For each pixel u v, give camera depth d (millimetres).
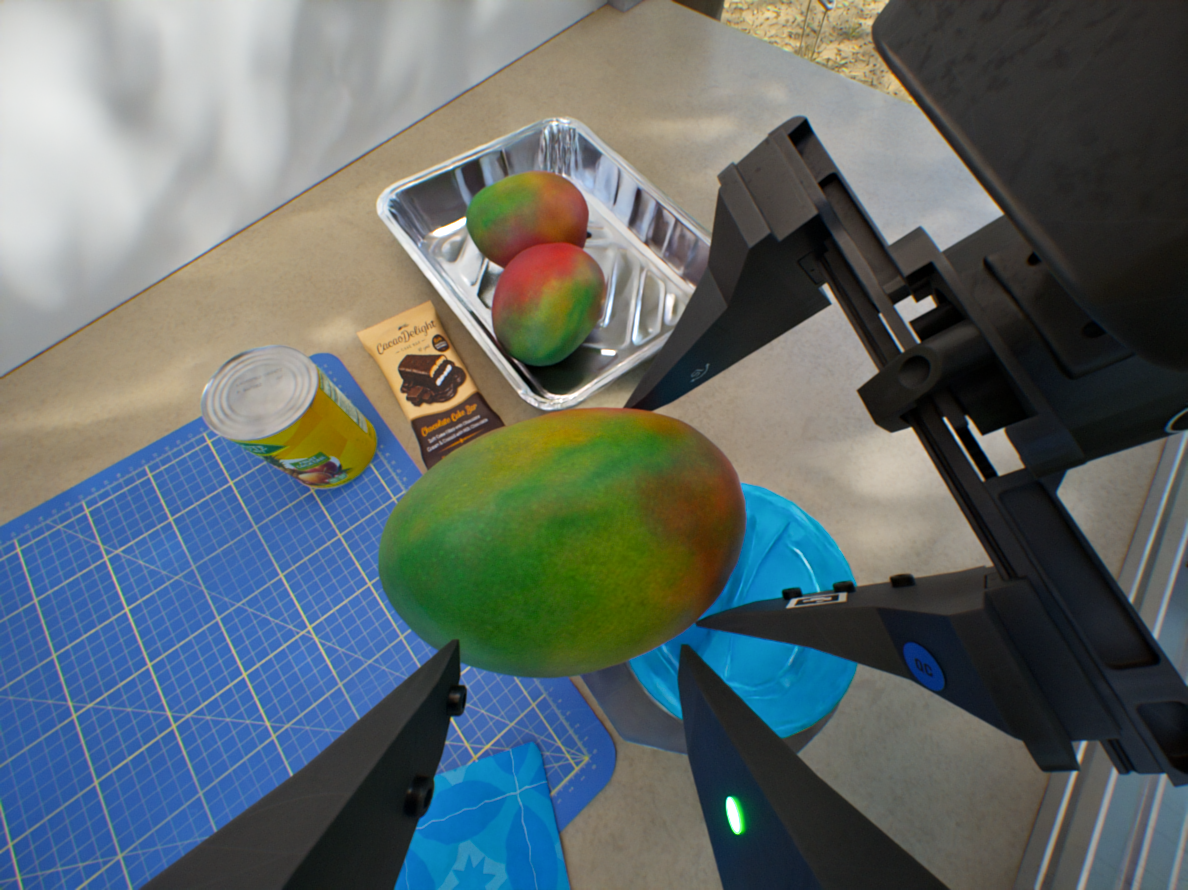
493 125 608
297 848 56
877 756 328
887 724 336
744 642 213
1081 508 406
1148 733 90
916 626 99
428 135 597
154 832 302
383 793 72
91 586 363
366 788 67
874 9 2467
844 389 452
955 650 90
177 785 313
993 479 106
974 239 101
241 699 334
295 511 390
